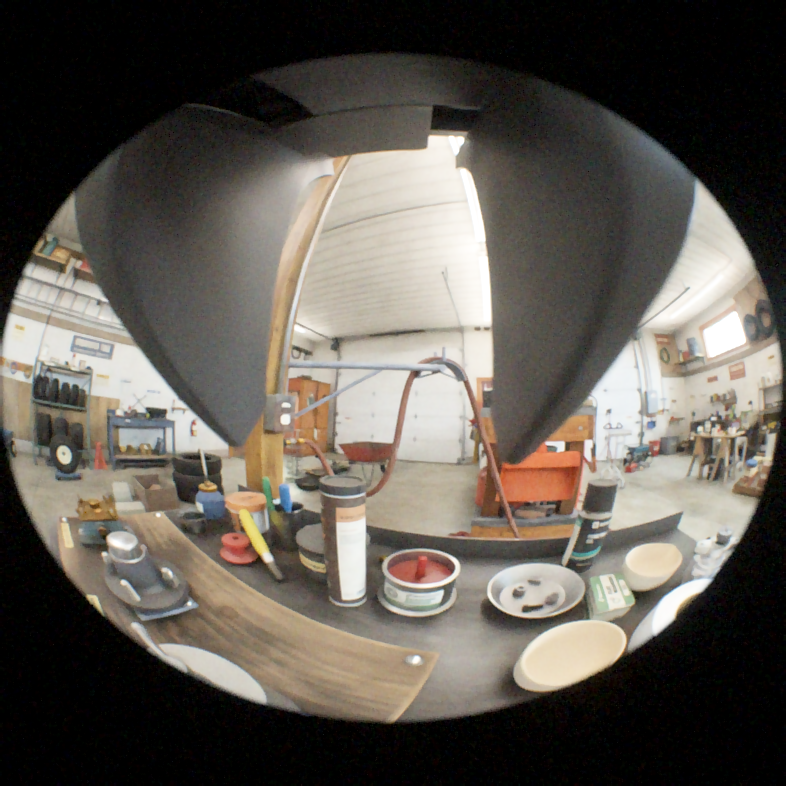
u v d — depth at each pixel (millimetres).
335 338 6543
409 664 79
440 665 78
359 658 89
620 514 1346
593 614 81
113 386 2013
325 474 3547
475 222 2009
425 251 2806
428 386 5546
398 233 2447
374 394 5990
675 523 173
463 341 5330
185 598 105
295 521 377
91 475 1073
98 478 1127
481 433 796
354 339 6548
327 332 6223
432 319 5225
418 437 5433
